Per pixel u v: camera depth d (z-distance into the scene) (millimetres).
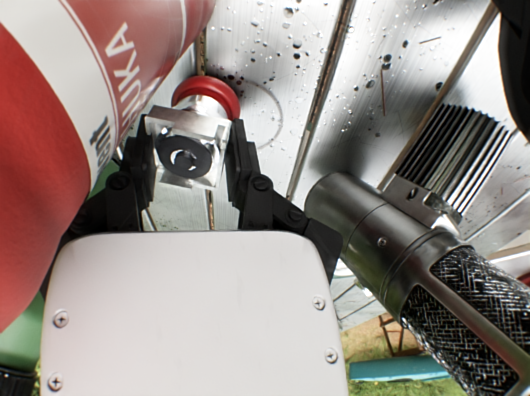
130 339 65
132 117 66
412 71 133
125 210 98
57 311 65
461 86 134
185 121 117
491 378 68
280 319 79
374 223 139
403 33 117
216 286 80
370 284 132
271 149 195
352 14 115
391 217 135
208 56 141
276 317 79
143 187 115
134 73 57
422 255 109
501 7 67
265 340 73
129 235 86
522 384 57
